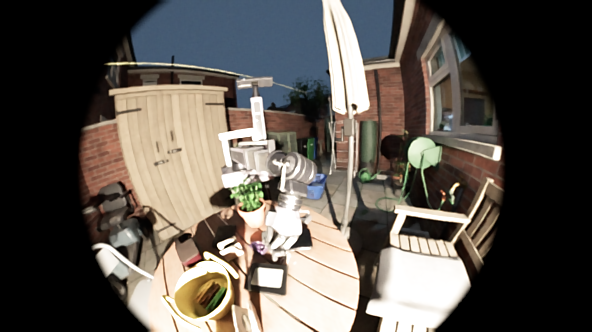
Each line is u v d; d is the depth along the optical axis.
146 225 1.026
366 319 0.360
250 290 0.209
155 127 0.902
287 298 0.198
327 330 0.118
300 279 0.245
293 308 0.173
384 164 2.471
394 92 1.842
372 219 1.255
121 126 0.565
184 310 0.107
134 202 0.997
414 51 0.788
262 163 0.396
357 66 0.525
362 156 2.467
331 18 0.449
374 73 1.942
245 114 2.613
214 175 1.643
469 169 0.333
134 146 0.728
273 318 0.152
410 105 1.456
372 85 2.080
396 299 0.234
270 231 0.267
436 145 0.765
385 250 0.497
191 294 0.162
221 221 0.497
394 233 0.575
